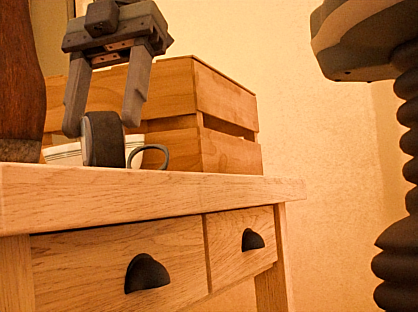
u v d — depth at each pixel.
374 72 0.903
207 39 1.791
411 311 0.690
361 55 0.847
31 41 0.582
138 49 0.756
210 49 1.787
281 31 1.732
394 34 0.764
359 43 0.820
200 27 1.798
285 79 1.724
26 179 0.484
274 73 1.732
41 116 0.580
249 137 1.580
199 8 1.801
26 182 0.484
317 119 1.696
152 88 1.140
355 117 1.669
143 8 0.773
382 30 0.754
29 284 0.553
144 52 0.757
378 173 1.647
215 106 1.230
